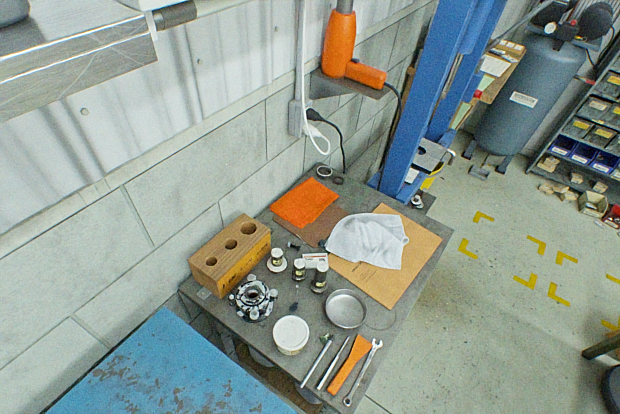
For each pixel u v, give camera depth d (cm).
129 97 52.3
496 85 155.0
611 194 250.6
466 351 170.6
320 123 112.1
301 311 85.8
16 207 46.5
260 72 75.1
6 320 53.0
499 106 233.0
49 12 22.7
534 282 201.4
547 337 179.0
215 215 87.8
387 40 123.7
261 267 93.2
